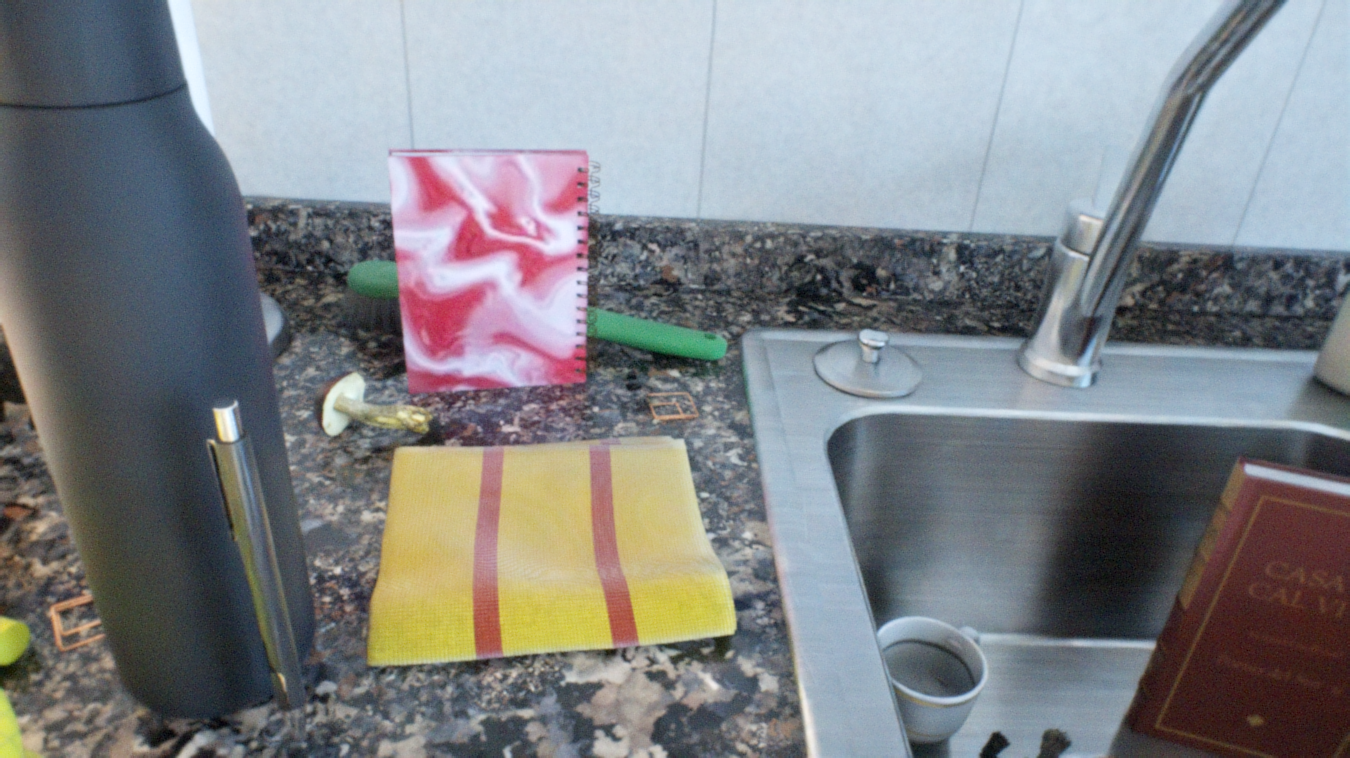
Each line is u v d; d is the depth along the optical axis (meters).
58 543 0.427
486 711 0.363
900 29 0.630
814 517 0.475
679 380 0.587
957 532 0.613
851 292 0.704
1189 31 0.636
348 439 0.511
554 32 0.624
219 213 0.276
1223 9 0.447
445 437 0.518
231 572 0.320
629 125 0.657
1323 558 0.500
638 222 0.674
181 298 0.272
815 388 0.584
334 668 0.376
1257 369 0.644
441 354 0.546
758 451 0.523
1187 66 0.477
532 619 0.387
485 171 0.498
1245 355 0.659
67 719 0.348
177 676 0.332
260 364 0.308
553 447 0.502
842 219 0.696
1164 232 0.709
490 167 0.498
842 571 0.441
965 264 0.696
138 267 0.260
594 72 0.638
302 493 0.469
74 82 0.241
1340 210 0.705
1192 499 0.608
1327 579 0.505
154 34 0.253
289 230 0.667
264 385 0.312
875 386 0.579
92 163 0.249
